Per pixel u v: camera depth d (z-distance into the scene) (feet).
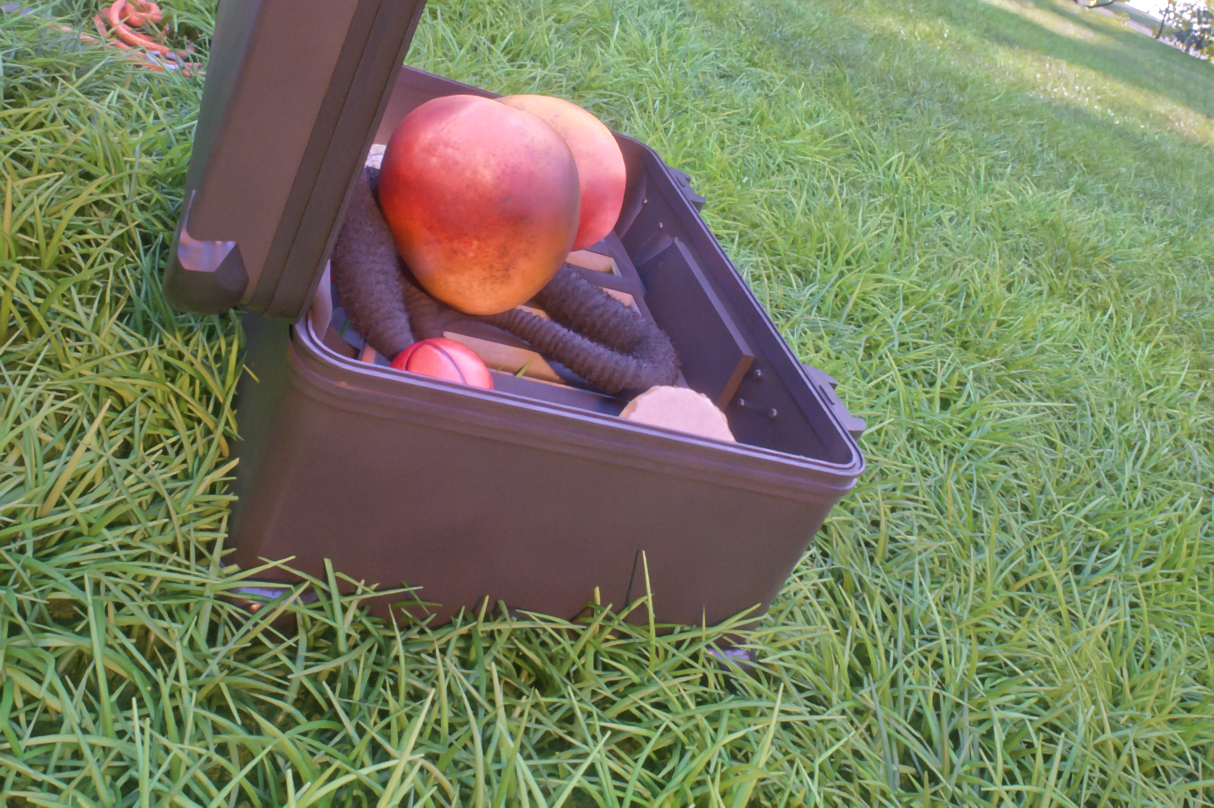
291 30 1.426
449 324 2.402
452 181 2.116
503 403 1.739
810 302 4.027
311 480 1.740
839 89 7.502
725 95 6.265
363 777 1.496
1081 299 5.370
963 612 2.547
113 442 1.983
